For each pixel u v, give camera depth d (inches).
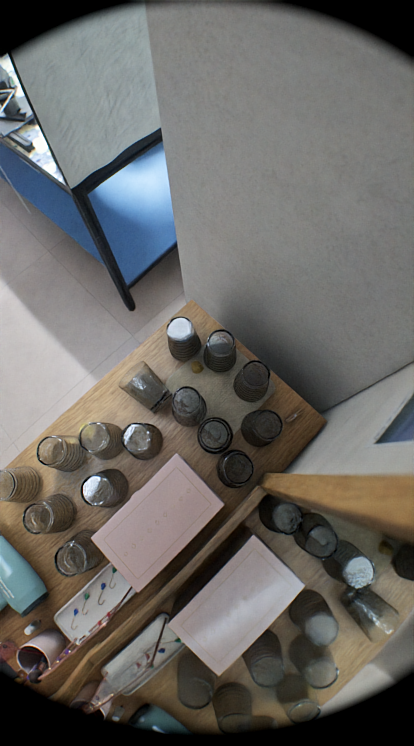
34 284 70.77
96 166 36.80
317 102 12.14
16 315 68.32
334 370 27.19
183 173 23.06
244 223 22.14
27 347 65.88
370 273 16.92
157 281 70.54
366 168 12.81
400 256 14.70
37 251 73.70
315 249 18.82
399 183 12.19
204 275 33.34
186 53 14.61
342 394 29.12
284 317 27.22
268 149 15.94
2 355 65.37
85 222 43.71
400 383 18.55
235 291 30.63
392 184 12.45
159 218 64.74
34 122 40.97
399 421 13.94
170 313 68.01
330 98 11.61
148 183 67.98
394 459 11.51
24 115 38.90
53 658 20.18
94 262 72.35
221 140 17.85
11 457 58.73
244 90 14.17
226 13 11.31
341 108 11.62
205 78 15.15
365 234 15.37
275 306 27.05
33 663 20.49
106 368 64.24
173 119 19.35
